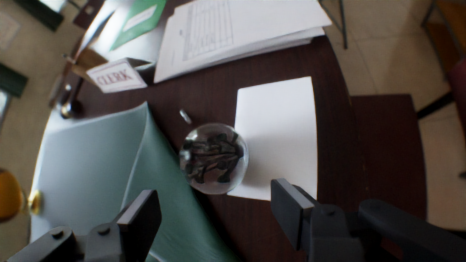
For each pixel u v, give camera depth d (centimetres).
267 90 23.4
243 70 27.5
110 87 41.9
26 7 146.5
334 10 105.2
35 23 169.9
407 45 72.9
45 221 40.7
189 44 33.2
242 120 24.0
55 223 37.2
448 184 42.4
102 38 67.3
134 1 68.0
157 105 33.1
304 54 23.8
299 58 24.0
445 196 41.6
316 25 22.5
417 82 65.3
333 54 21.8
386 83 74.9
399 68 72.9
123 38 53.9
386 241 25.4
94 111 44.7
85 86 55.3
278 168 19.0
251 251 17.6
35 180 55.3
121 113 37.6
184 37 34.9
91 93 50.2
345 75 88.1
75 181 38.0
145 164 28.8
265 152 20.6
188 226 21.4
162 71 34.0
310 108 19.0
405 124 32.0
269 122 21.7
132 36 50.8
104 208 29.9
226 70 29.0
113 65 34.3
